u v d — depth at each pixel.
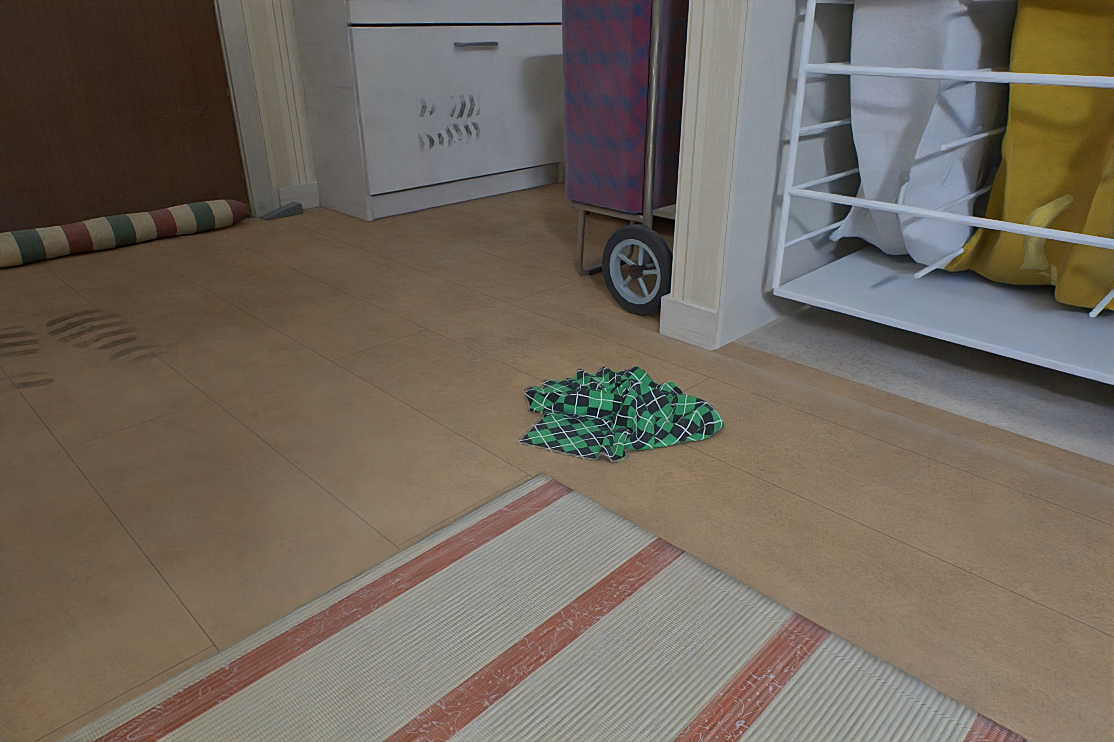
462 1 2.019
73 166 1.752
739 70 1.073
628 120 1.312
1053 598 0.719
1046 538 0.802
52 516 0.837
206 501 0.863
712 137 1.137
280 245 1.831
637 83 1.279
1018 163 1.046
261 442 0.983
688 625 0.681
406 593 0.718
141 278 1.600
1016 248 1.129
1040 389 1.123
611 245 1.385
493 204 2.232
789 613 0.694
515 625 0.680
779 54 1.127
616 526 0.813
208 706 0.601
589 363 1.207
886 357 1.228
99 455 0.954
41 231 1.690
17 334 1.317
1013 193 1.071
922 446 0.974
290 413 1.055
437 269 1.657
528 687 0.618
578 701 0.605
